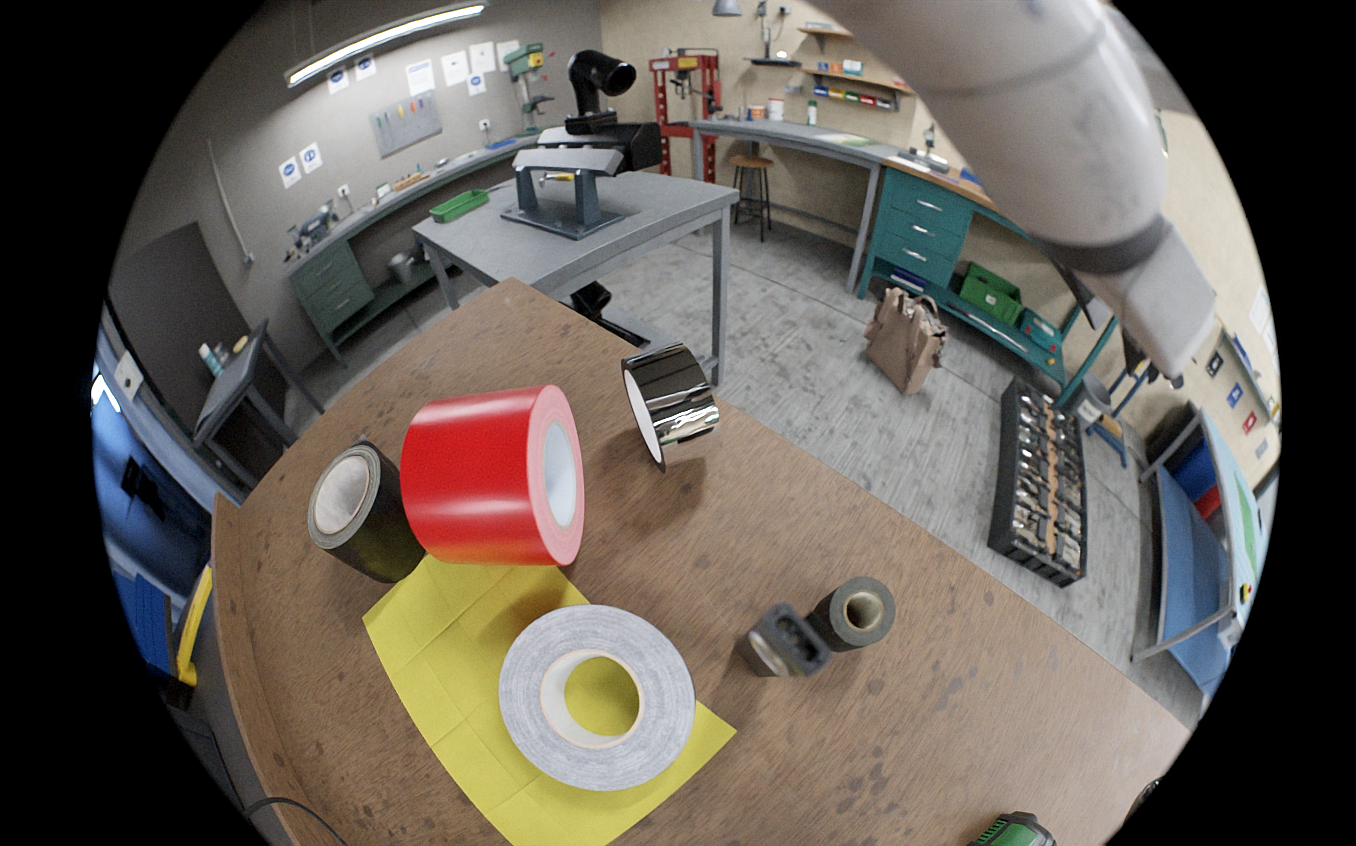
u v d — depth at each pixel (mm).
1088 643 697
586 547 300
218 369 785
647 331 1606
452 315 542
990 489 1238
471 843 118
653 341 1561
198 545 866
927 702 195
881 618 208
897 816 134
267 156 886
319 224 1378
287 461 358
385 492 246
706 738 201
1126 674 490
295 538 281
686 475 342
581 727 204
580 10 1967
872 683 215
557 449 302
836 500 318
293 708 146
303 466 352
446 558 222
